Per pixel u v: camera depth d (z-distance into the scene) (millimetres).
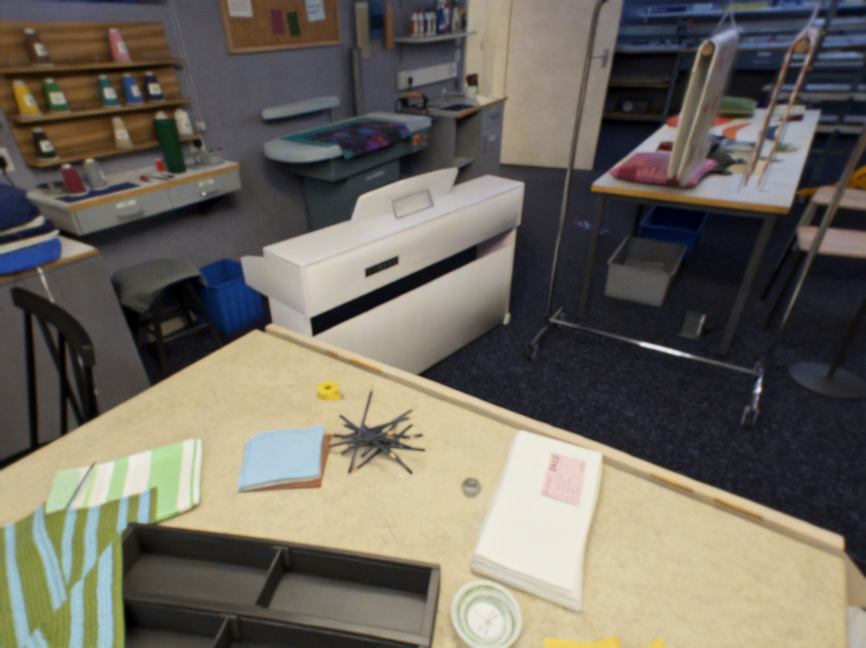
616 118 7495
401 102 3943
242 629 760
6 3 2190
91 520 942
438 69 4558
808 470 2191
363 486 1001
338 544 899
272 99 3276
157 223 2870
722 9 6951
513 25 5545
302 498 981
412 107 3906
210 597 821
